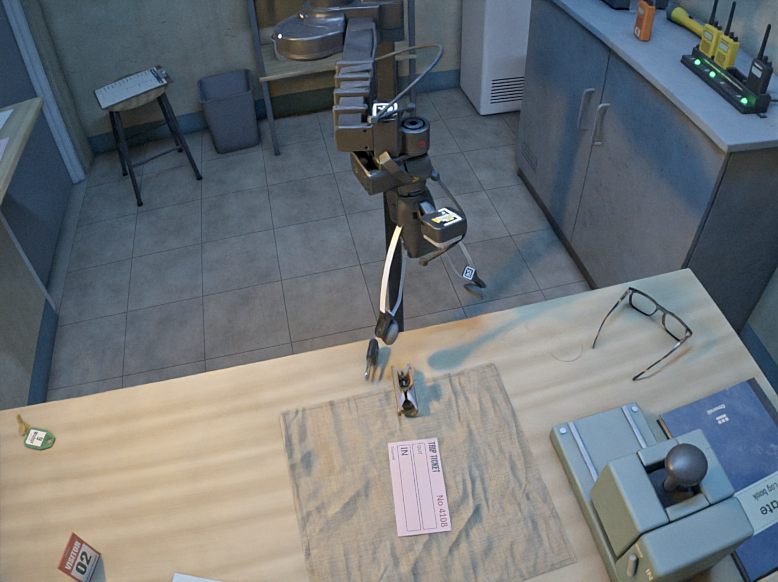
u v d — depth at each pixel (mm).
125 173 2693
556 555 753
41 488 832
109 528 792
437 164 2636
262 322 2047
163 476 854
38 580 726
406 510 808
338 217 2410
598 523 752
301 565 760
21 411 932
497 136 2780
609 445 832
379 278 2170
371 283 2154
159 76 2339
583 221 2000
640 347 987
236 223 2413
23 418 922
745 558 699
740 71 1426
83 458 872
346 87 811
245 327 2034
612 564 711
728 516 622
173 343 1995
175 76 2680
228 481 849
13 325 1706
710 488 650
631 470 678
